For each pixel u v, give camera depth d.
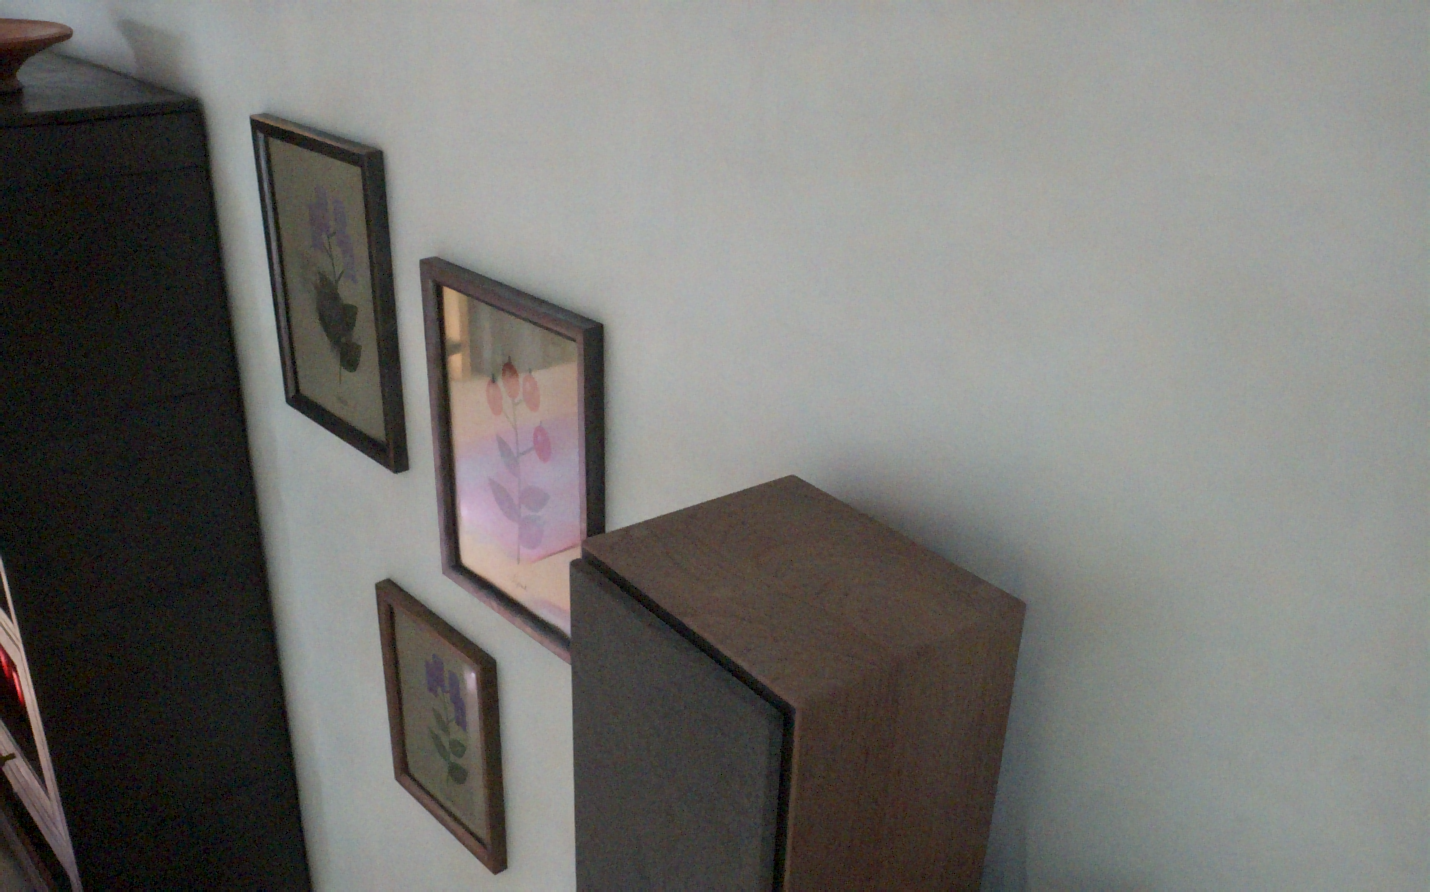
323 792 1.719
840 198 0.734
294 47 1.188
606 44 0.852
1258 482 0.590
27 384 1.351
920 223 0.696
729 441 0.870
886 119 0.694
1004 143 0.642
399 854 1.567
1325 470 0.565
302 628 1.604
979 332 0.686
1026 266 0.652
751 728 0.570
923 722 0.621
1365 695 0.580
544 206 0.957
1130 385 0.626
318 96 1.179
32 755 1.681
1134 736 0.683
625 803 0.695
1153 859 0.696
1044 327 0.654
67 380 1.379
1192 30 0.555
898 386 0.741
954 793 0.666
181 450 1.498
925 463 0.741
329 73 1.151
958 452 0.720
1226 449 0.598
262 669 1.681
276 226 1.303
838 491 0.803
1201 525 0.618
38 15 1.717
